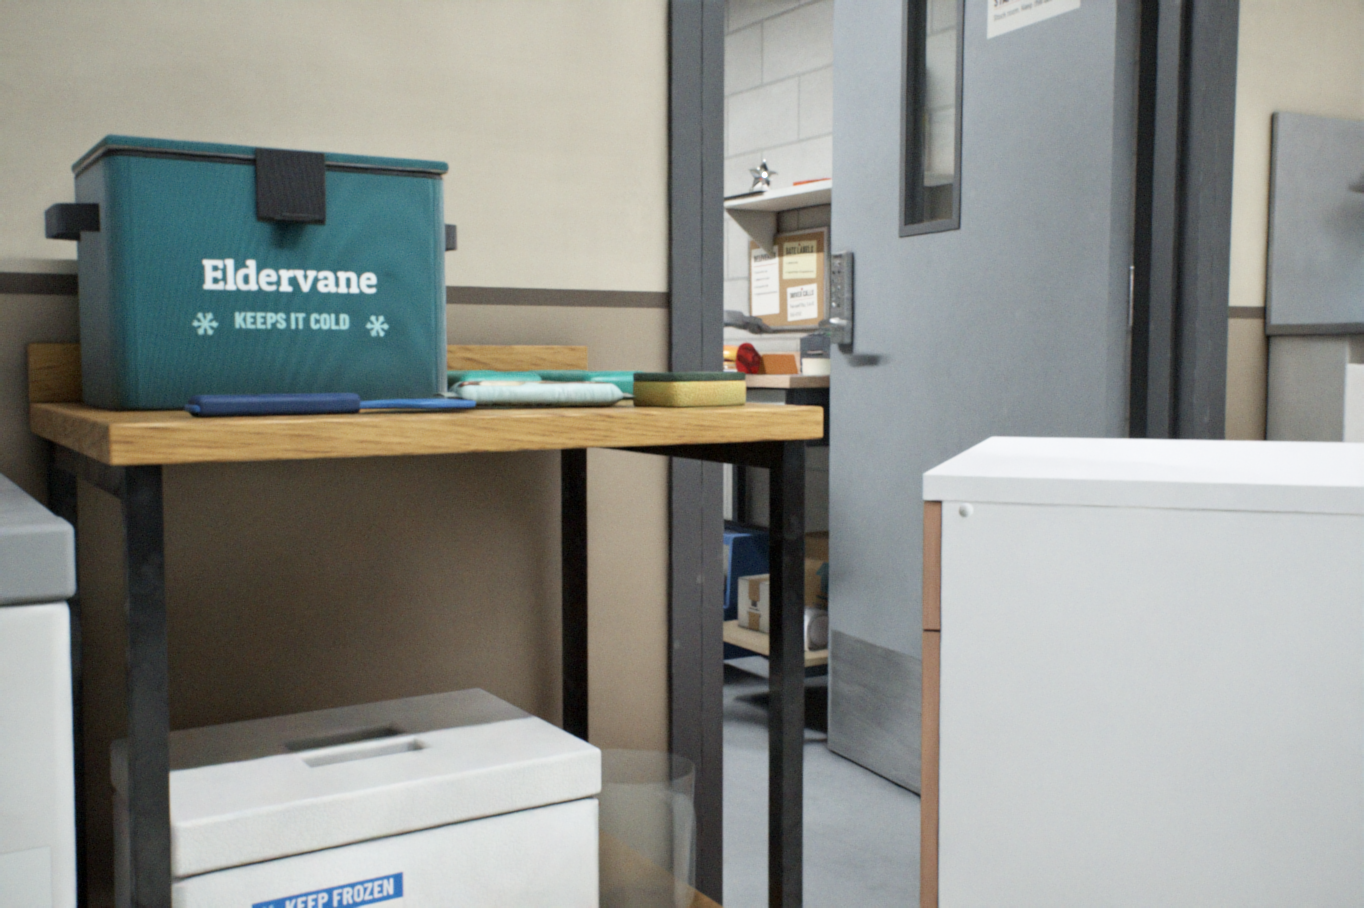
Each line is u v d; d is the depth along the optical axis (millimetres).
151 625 996
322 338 1240
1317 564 1149
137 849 1001
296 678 1565
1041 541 1219
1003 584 1232
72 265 1421
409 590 1628
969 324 2741
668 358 1790
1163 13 2311
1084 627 1212
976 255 2714
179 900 1115
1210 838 1191
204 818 1119
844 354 3172
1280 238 2378
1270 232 2376
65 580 849
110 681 1465
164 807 1009
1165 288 2325
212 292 1189
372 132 1572
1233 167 2312
